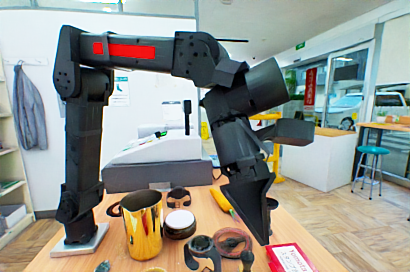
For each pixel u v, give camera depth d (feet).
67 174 1.302
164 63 0.892
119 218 1.818
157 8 9.154
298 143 0.828
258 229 0.696
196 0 6.329
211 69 0.780
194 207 1.996
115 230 1.647
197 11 6.397
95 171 1.371
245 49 16.635
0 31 5.484
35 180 6.420
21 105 5.693
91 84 1.131
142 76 6.401
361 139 8.976
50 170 6.444
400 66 8.585
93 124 1.243
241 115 0.845
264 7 9.180
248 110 0.810
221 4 8.849
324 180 8.327
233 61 0.782
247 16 10.133
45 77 5.912
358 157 9.146
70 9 5.690
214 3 8.751
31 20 5.578
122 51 0.964
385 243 5.328
